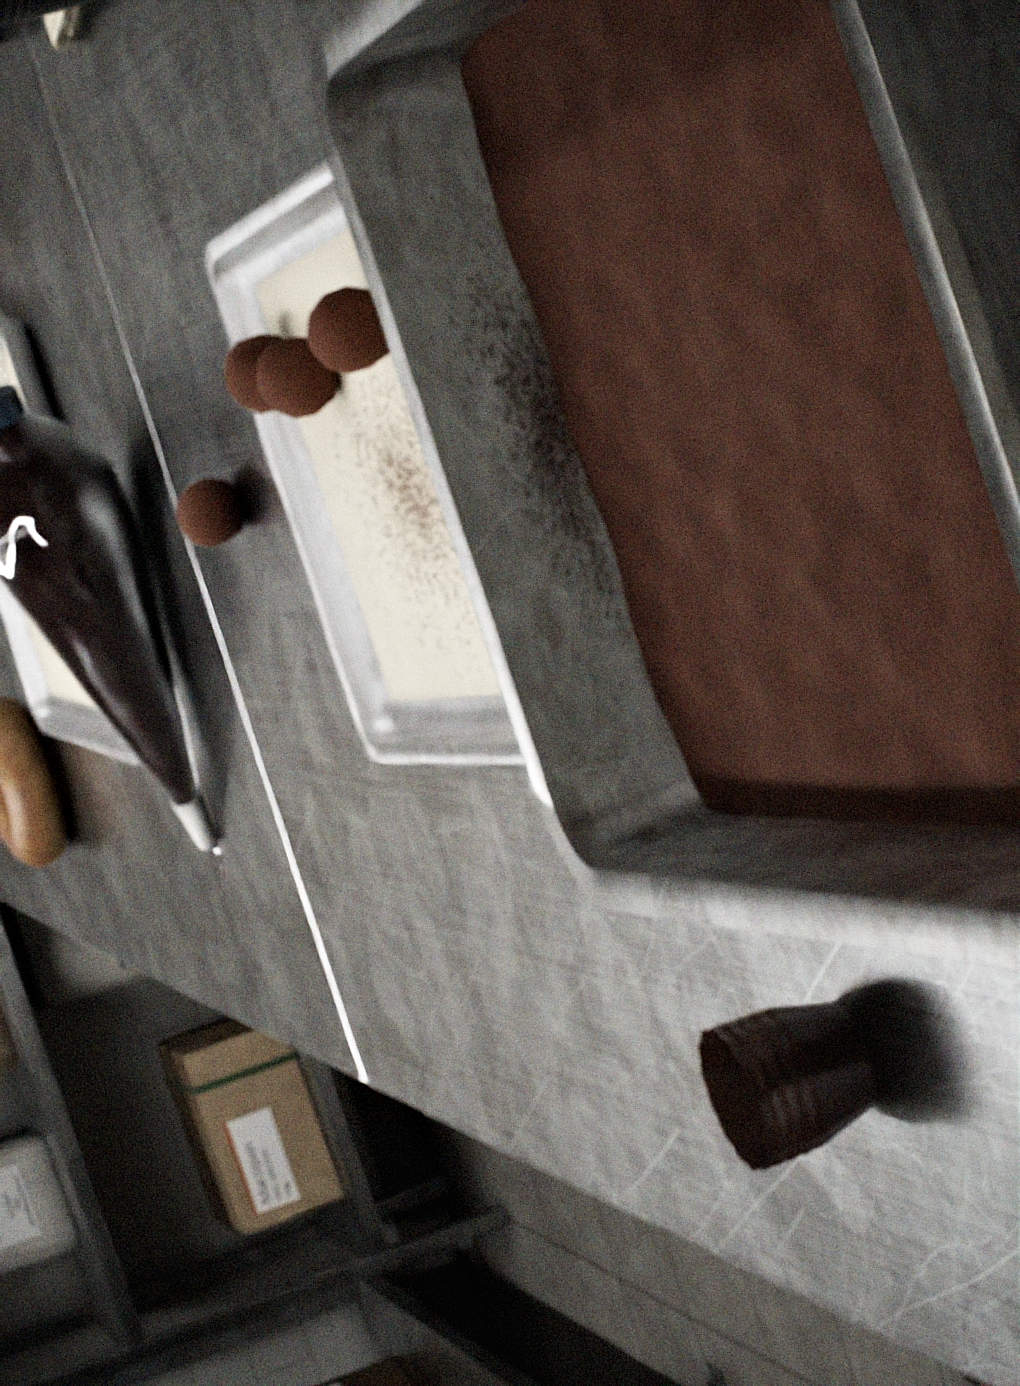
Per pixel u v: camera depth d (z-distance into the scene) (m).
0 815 2.061
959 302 0.534
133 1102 5.610
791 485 0.718
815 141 0.647
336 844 1.378
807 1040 0.876
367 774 1.290
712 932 0.968
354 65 0.799
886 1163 0.895
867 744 0.726
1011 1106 0.801
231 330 1.202
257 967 1.624
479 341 0.830
